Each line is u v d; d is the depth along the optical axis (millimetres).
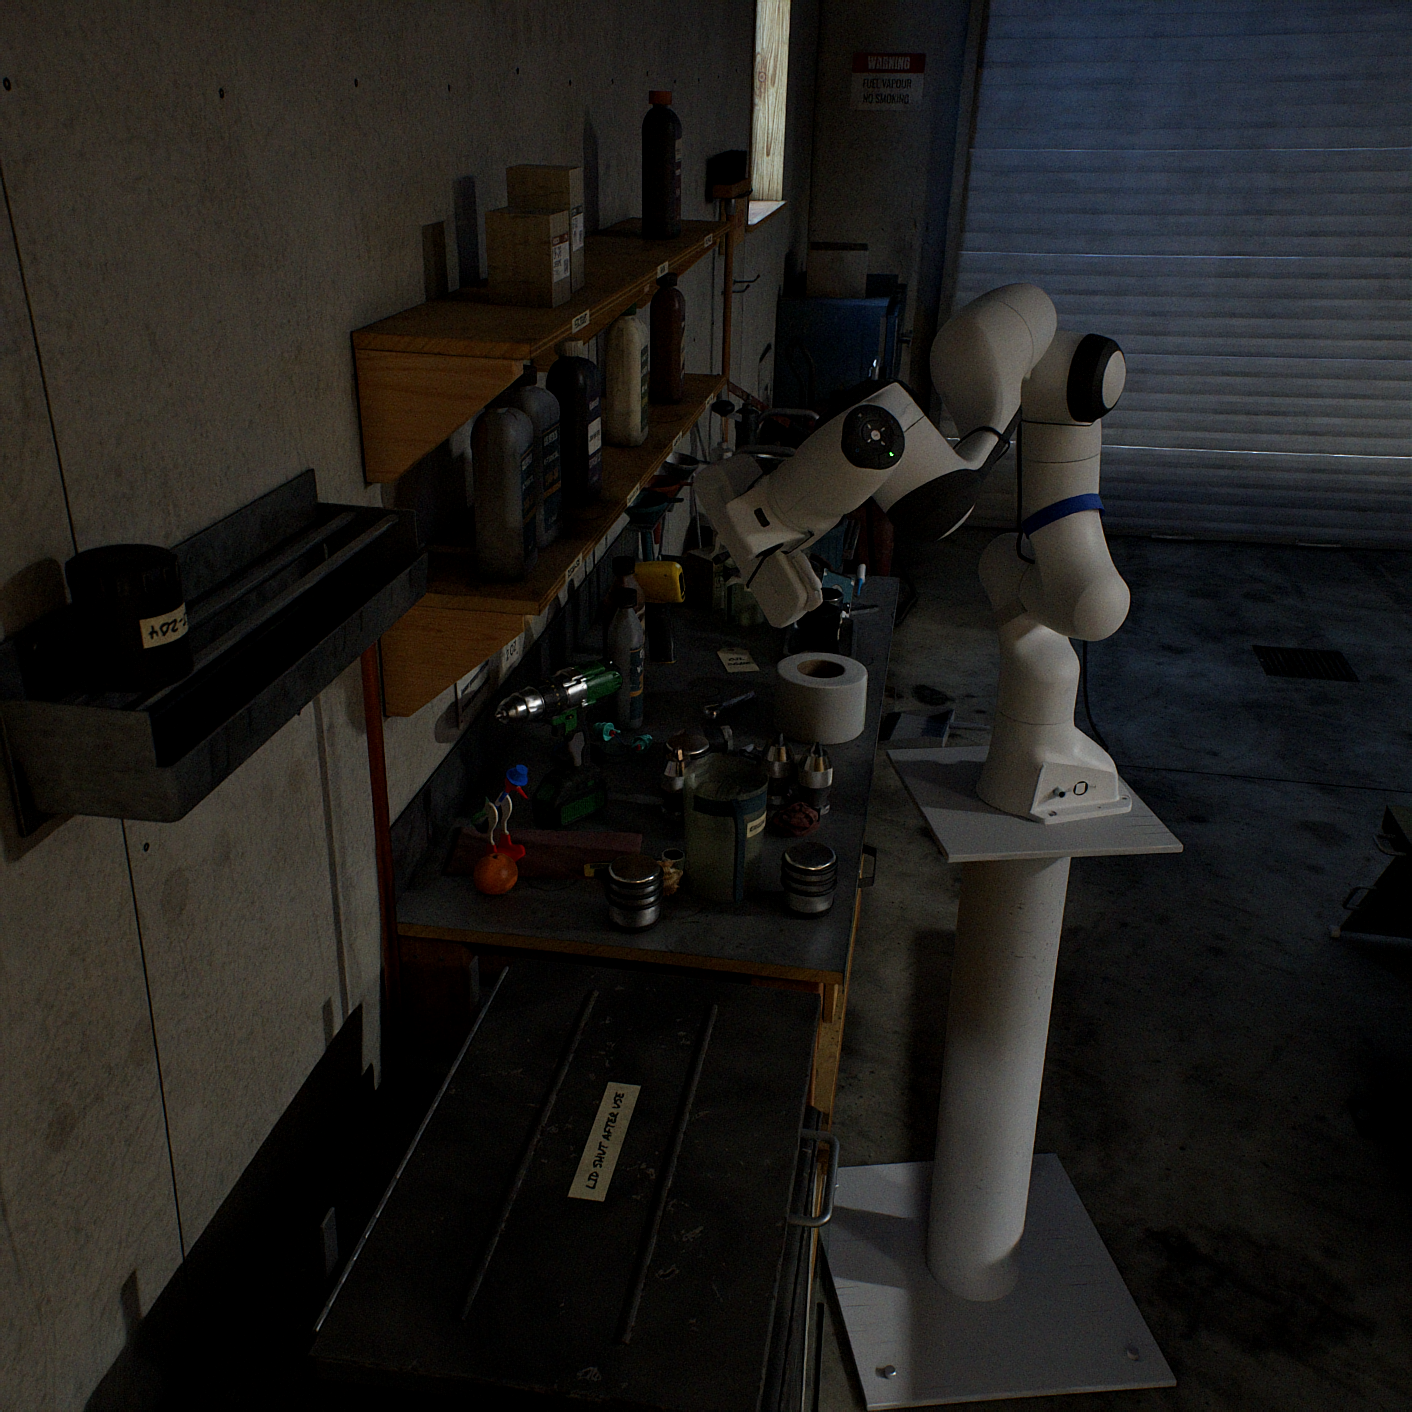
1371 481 6305
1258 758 4427
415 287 1778
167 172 1220
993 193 6122
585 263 2207
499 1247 1334
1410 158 5838
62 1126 1191
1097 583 1894
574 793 2073
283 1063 1594
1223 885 3725
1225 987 3310
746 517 1486
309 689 1270
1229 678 5013
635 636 2321
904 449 1418
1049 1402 2286
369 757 1602
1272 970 3380
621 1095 1526
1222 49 5799
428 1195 1392
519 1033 1620
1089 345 1731
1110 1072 3015
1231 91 5848
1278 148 5904
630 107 2832
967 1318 2407
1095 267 6157
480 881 1879
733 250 4284
